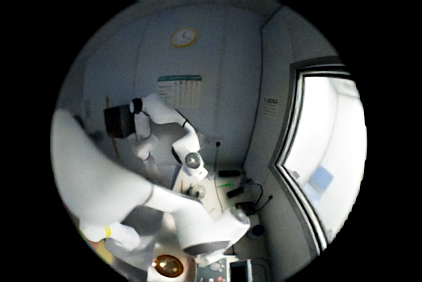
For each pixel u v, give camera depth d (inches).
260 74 25.97
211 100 31.20
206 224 6.30
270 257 6.97
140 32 15.88
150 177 28.87
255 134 30.36
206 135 36.52
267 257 7.28
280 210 12.55
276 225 11.59
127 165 45.96
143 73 26.19
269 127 22.12
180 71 26.91
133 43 18.37
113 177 2.96
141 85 28.29
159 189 6.98
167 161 42.33
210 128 35.35
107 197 2.05
